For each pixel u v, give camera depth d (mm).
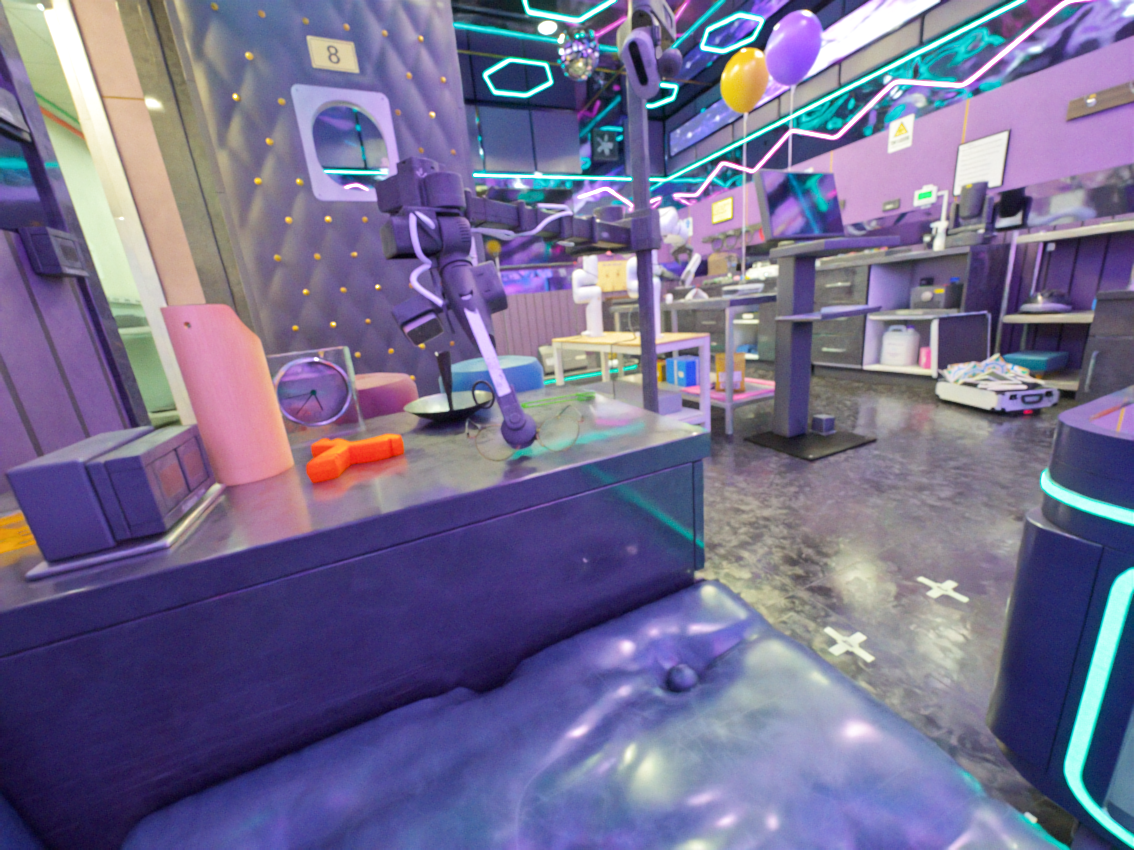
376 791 336
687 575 544
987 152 2684
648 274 1116
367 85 1691
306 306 1740
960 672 833
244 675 354
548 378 4069
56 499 325
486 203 652
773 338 3798
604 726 367
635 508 488
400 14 1693
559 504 446
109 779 330
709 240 4978
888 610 1004
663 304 2527
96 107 1622
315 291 1743
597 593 490
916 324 3212
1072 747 491
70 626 302
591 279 2599
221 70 1499
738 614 476
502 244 4739
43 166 718
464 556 414
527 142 4675
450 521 401
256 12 1511
